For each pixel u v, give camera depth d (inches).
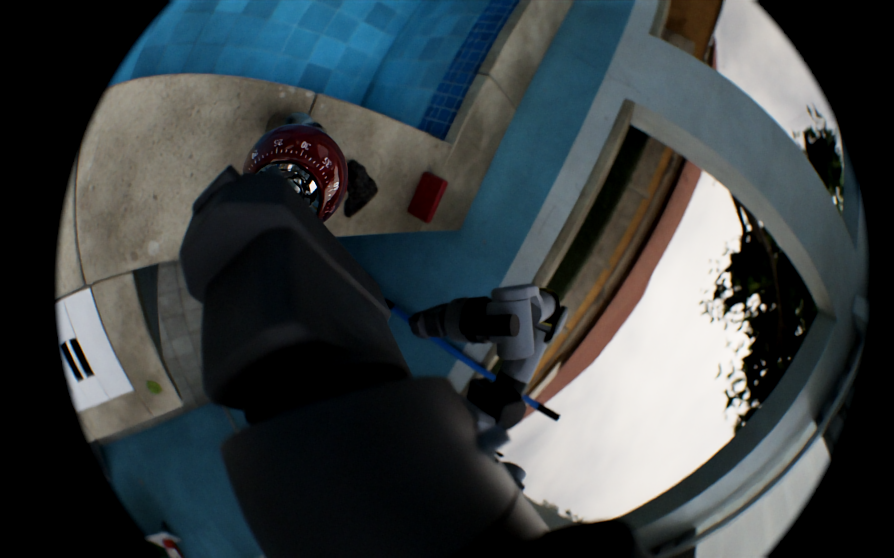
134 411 5.54
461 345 45.22
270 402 2.13
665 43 17.16
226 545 13.95
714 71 14.28
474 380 26.93
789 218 13.41
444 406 2.37
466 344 44.66
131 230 4.95
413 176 25.00
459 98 26.24
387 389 2.04
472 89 24.45
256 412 2.13
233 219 2.08
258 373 1.97
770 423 16.77
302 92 10.95
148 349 7.76
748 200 20.71
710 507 21.34
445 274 44.00
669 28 85.75
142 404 6.70
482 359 43.65
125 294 5.33
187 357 33.28
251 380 1.98
